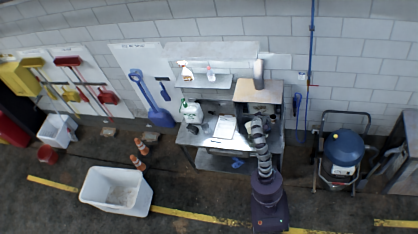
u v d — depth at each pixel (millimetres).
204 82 2979
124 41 2913
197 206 3663
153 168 4127
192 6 2377
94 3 2551
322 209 3305
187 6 2388
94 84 3679
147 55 3003
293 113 3287
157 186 3945
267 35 2460
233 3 2265
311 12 2101
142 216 3543
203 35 2624
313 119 3294
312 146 3784
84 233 3719
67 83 3813
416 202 3054
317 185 3493
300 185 3543
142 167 4078
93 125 4798
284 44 2496
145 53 2983
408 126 2619
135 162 3944
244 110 3220
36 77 3852
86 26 2834
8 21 2990
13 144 4884
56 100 4363
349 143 2723
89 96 3989
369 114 2780
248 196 3606
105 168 3539
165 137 4406
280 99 2681
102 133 4637
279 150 2901
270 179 2520
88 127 4866
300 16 2218
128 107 4014
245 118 3214
